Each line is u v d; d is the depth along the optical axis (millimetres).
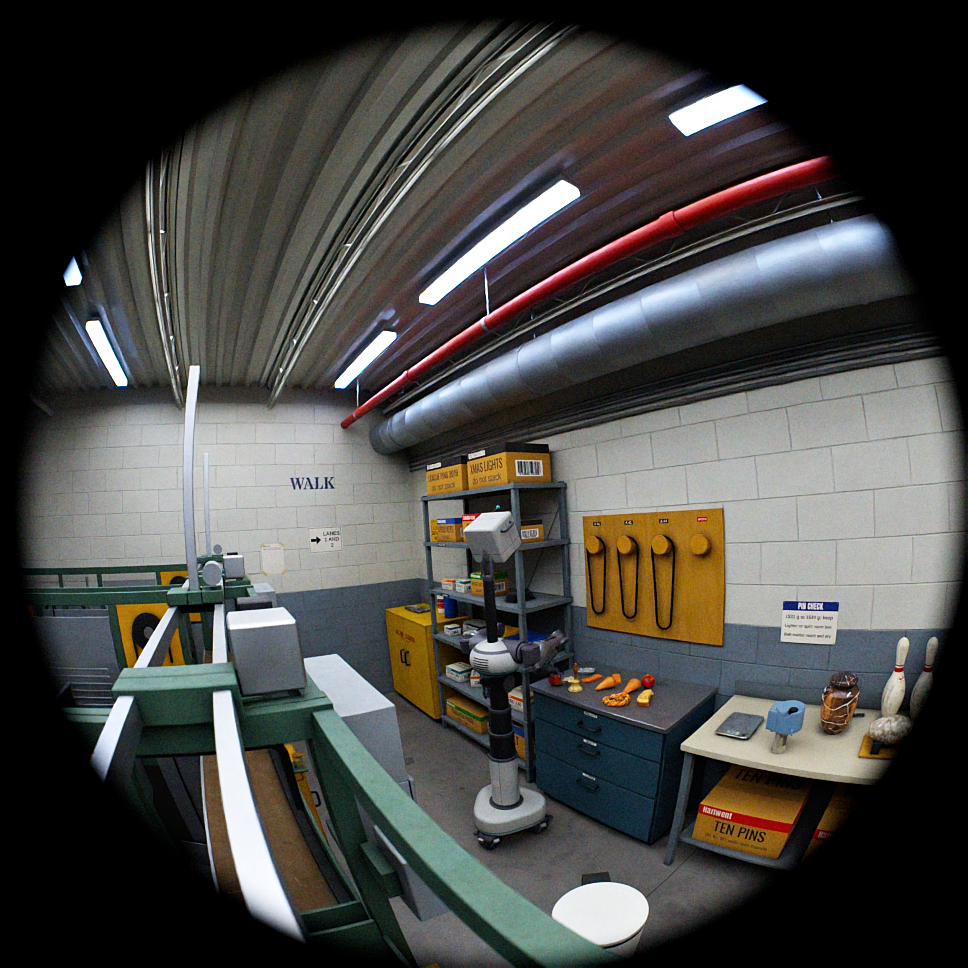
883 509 1220
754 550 1773
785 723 1139
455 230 1819
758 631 1731
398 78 836
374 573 4315
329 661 1044
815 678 1441
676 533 2130
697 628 2009
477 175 1403
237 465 3554
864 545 1299
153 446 3038
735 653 1827
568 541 2767
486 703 2839
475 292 2498
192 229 1332
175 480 3171
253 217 1418
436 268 2202
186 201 1098
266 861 180
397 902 1315
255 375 3459
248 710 537
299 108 868
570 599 2750
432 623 3449
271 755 1557
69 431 2443
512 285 2438
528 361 2359
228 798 245
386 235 1773
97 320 1603
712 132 988
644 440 2297
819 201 981
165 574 2908
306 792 1624
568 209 1642
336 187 1376
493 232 1789
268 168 1136
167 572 2922
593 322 1957
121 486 2820
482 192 1552
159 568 2879
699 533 2015
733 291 1351
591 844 1738
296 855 923
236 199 1254
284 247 1709
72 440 2469
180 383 3103
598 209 1656
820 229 988
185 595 1053
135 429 2918
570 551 2793
